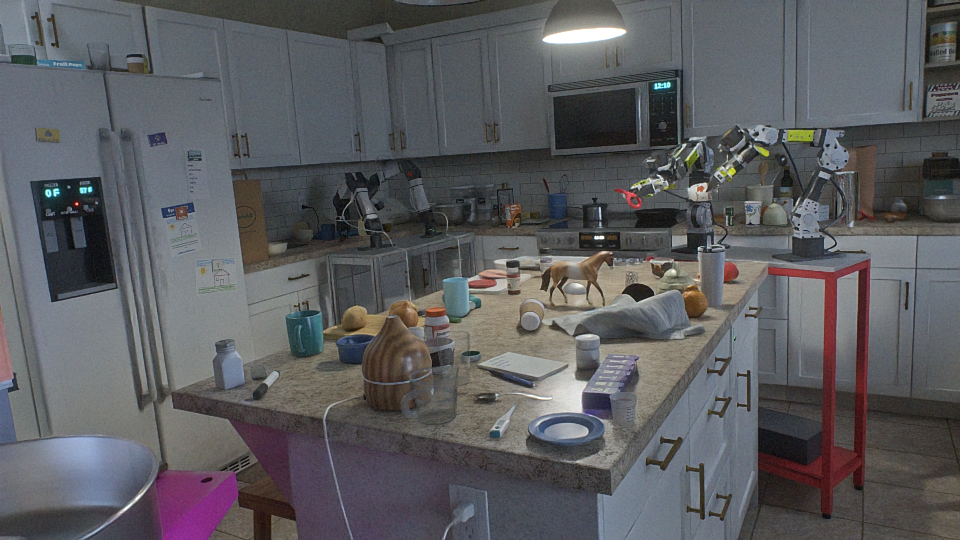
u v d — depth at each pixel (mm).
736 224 3488
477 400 1234
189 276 2770
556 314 1839
